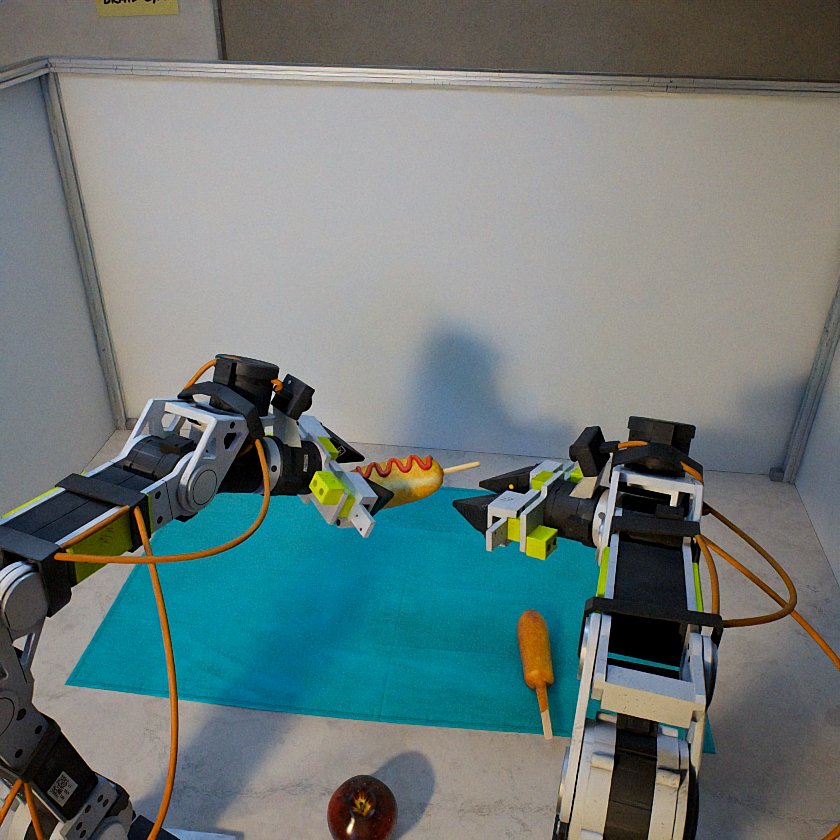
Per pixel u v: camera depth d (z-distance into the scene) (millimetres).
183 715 1030
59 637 1137
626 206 1257
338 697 1054
